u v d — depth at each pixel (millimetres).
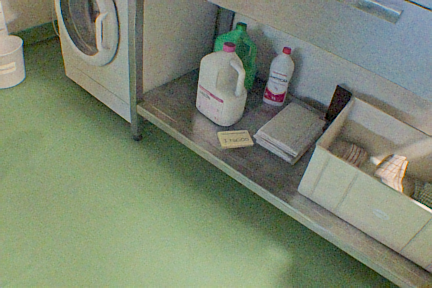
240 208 1174
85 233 994
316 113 1367
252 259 1019
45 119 1378
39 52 1823
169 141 1393
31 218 995
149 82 1347
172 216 1104
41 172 1150
